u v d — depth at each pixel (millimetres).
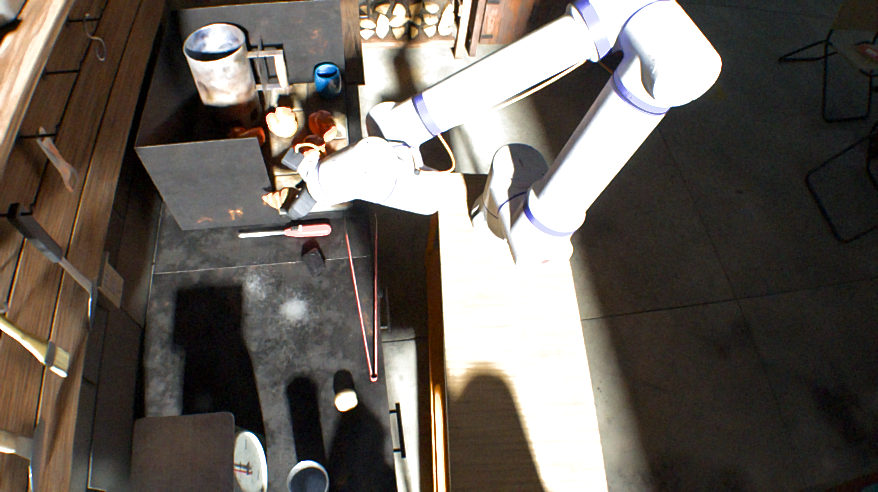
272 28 1423
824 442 1971
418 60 2953
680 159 2729
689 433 1968
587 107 2868
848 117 3073
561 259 1369
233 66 1296
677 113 2919
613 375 2075
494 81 1020
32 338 608
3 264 604
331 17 1424
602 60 3103
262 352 1205
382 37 2824
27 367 634
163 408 1115
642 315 2226
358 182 925
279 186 1398
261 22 1399
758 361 2150
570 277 1560
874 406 2066
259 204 1308
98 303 997
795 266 2431
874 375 2147
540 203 1243
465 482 1240
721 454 1930
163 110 1247
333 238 1379
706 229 2501
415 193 1032
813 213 2626
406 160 1040
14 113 459
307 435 1117
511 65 1005
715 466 1904
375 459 1104
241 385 1160
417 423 1921
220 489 838
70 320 763
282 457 1088
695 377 2093
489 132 2703
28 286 657
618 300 2255
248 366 1185
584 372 1409
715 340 2188
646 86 902
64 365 687
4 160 442
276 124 1459
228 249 1337
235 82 1338
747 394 2067
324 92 1530
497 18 2768
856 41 3658
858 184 2787
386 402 1170
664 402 2029
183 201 1249
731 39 3395
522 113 2796
